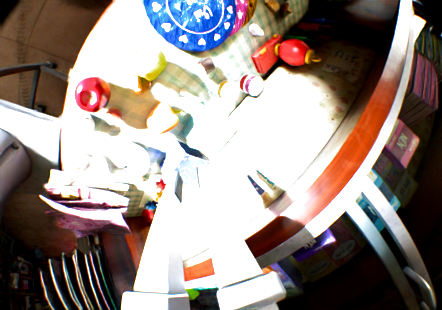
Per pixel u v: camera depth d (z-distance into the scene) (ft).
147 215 1.709
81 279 0.344
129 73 0.526
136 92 0.641
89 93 0.332
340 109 0.725
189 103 1.041
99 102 0.398
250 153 1.267
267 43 0.814
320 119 0.860
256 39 0.766
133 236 1.466
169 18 0.350
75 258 0.447
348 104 0.666
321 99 0.846
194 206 1.609
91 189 0.767
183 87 0.877
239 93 1.287
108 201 0.941
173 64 0.667
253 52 0.893
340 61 0.643
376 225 0.252
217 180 1.456
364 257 0.338
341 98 0.708
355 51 0.474
